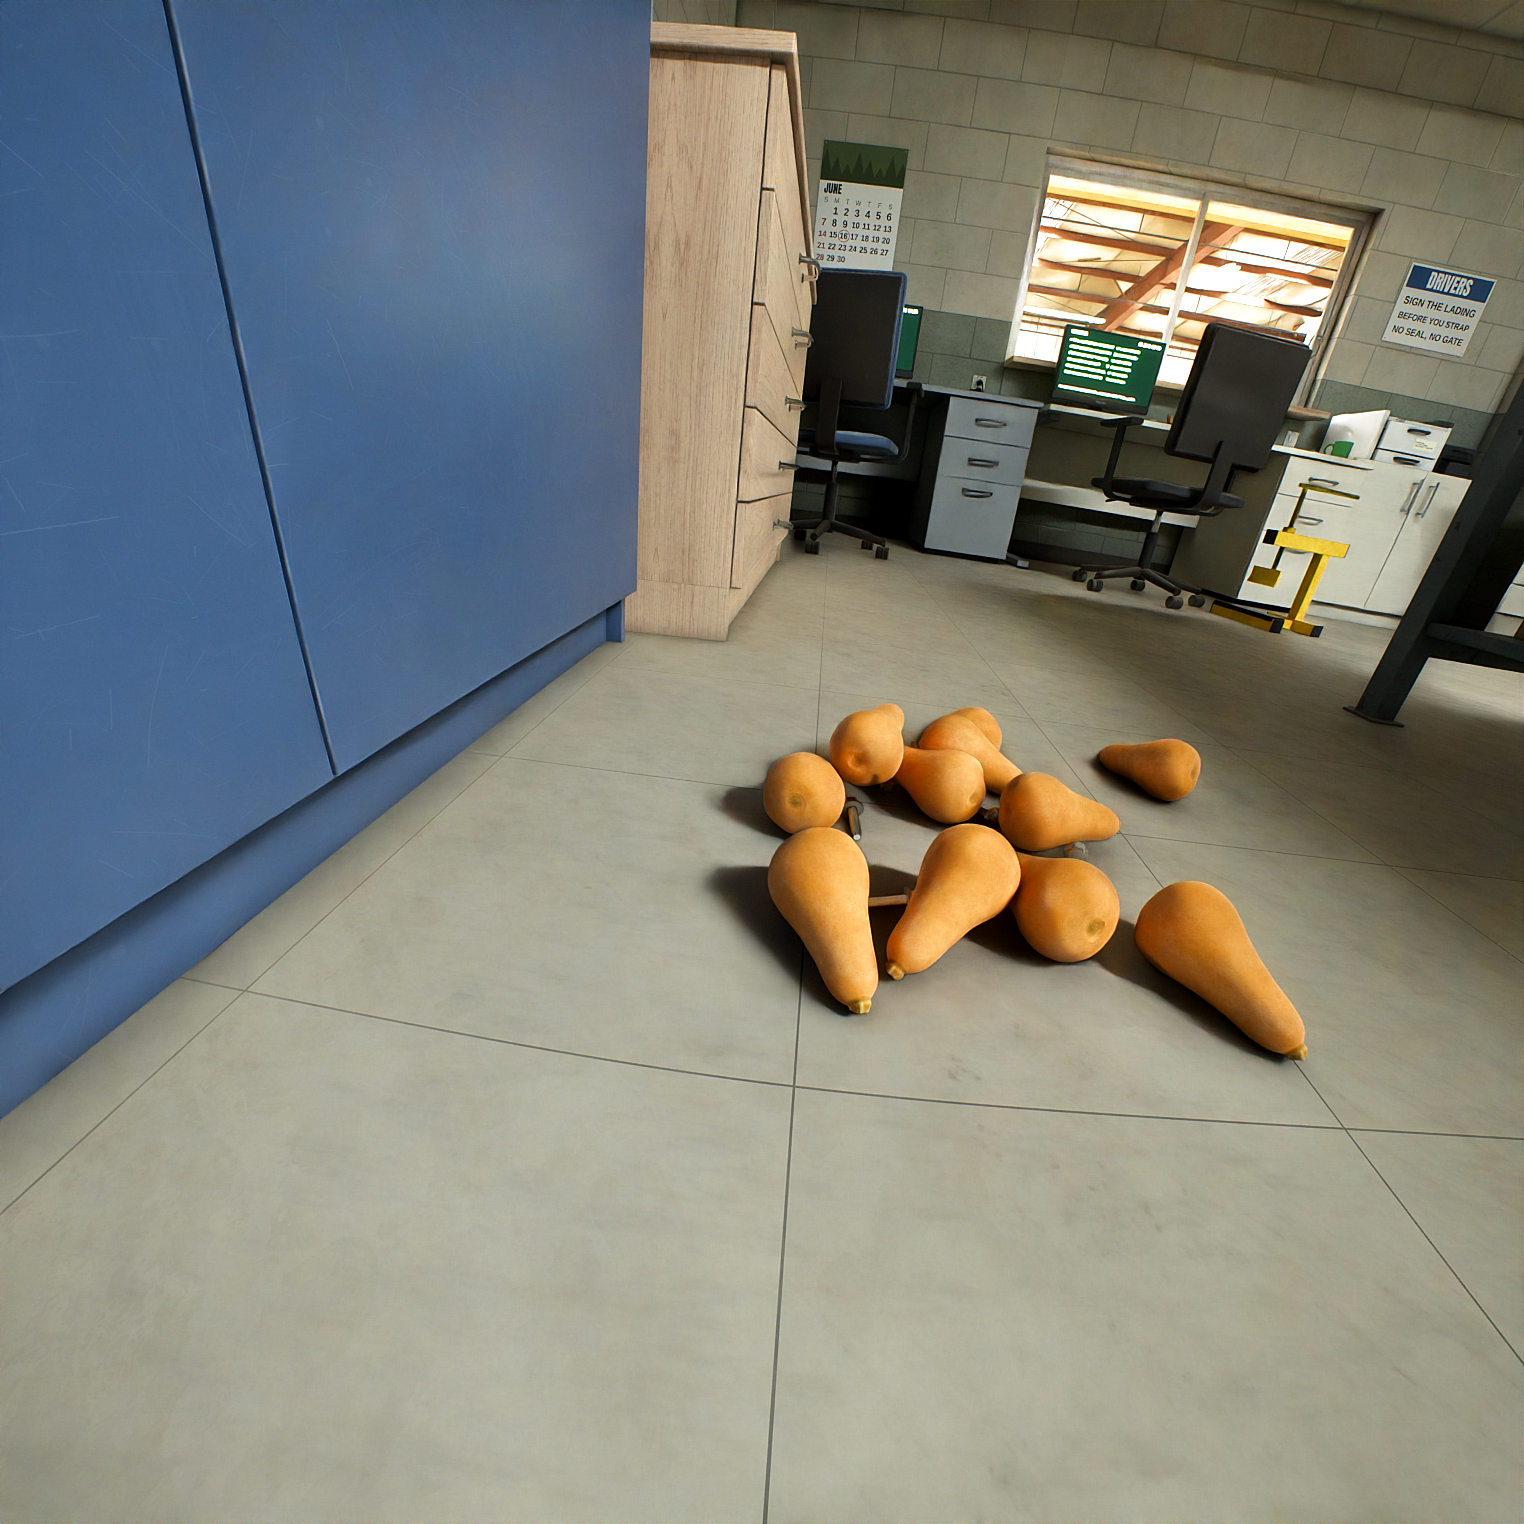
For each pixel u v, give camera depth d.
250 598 0.269
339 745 0.343
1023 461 2.628
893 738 0.509
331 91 0.259
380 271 0.313
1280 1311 0.211
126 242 0.192
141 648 0.222
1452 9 2.196
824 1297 0.208
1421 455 2.663
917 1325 0.202
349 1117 0.244
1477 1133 0.288
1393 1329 0.206
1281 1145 0.277
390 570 0.367
